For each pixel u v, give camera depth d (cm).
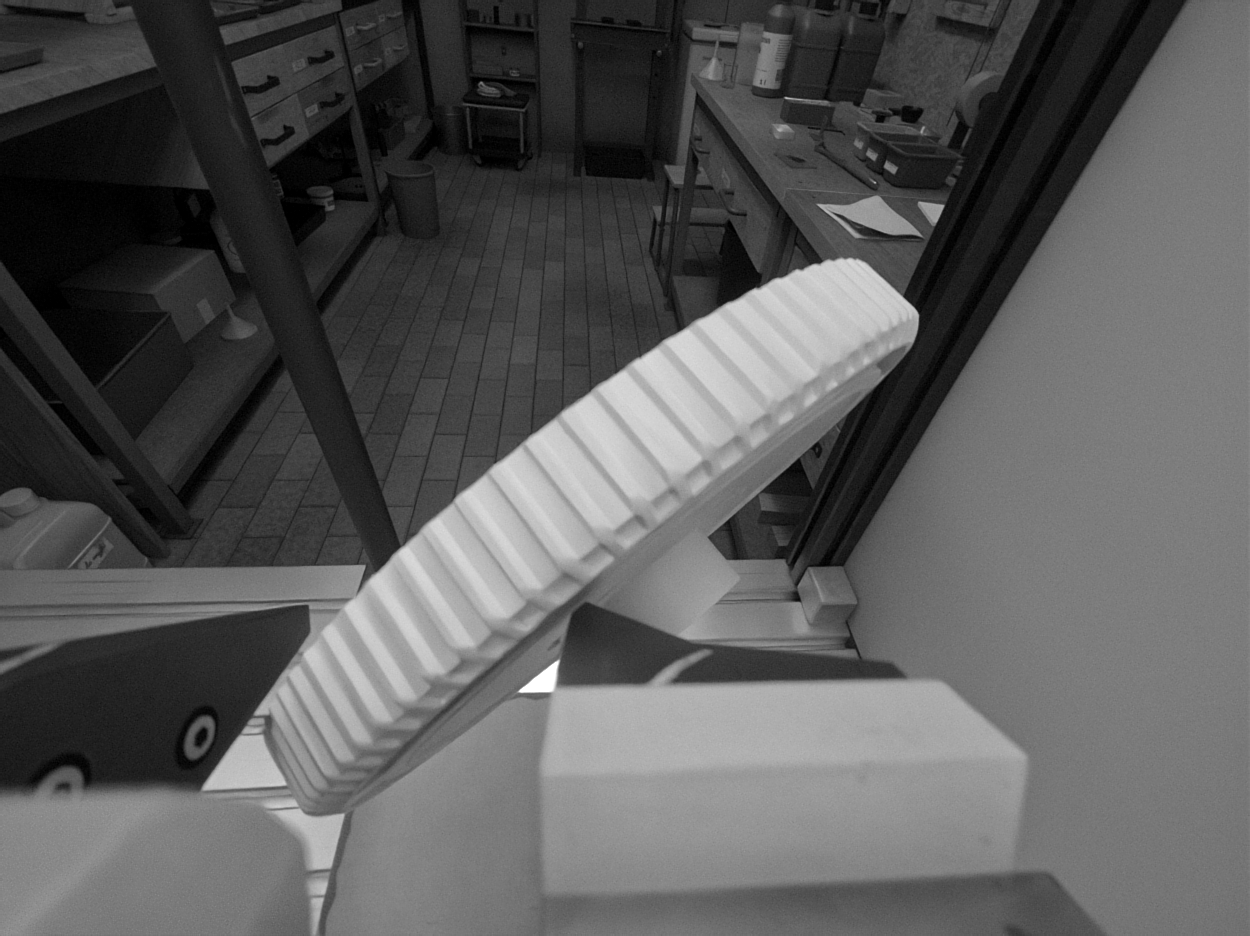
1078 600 20.4
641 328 227.1
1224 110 15.9
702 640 35.6
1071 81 18.1
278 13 171.0
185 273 163.2
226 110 15.6
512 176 351.4
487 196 321.5
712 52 320.1
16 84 90.3
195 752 7.6
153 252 169.5
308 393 22.1
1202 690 16.4
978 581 25.4
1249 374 15.3
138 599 34.1
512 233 285.6
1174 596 17.2
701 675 5.7
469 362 198.9
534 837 26.9
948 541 27.5
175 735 7.3
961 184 22.5
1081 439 20.3
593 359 207.1
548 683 32.6
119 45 117.8
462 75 362.9
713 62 174.6
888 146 105.4
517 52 356.4
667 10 347.0
